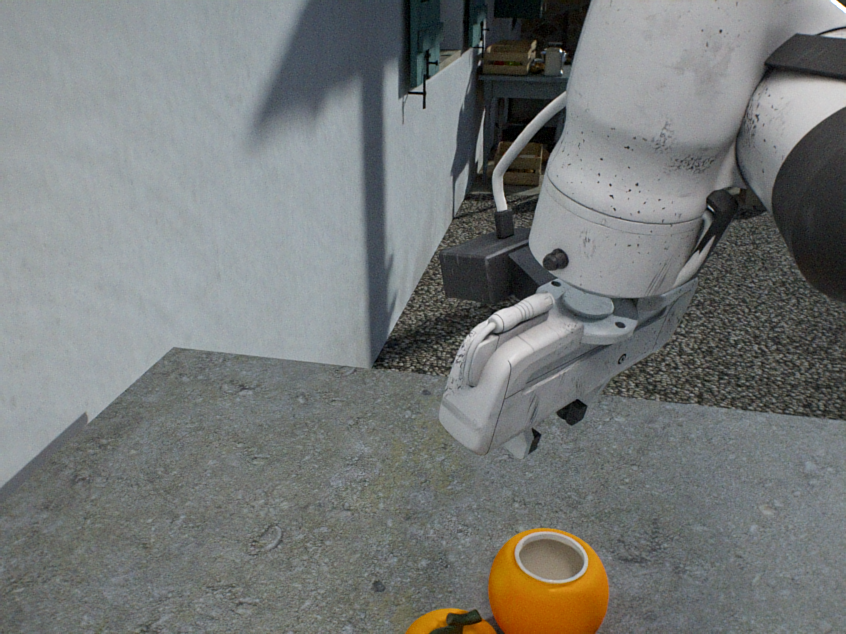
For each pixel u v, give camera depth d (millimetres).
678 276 413
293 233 1954
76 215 1089
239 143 1595
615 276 395
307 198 2033
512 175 5271
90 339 1151
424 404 1065
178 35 1314
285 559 790
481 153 5707
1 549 797
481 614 724
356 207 2506
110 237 1176
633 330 449
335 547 806
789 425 1020
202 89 1418
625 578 767
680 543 813
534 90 4963
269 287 1828
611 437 994
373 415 1039
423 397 1082
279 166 1821
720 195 387
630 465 939
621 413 1046
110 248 1179
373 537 820
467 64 4600
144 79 1225
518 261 476
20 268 984
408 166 3235
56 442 1092
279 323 1915
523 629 647
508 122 7378
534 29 8041
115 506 865
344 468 930
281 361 1179
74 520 842
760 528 833
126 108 1184
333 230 2283
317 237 2143
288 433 999
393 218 3049
